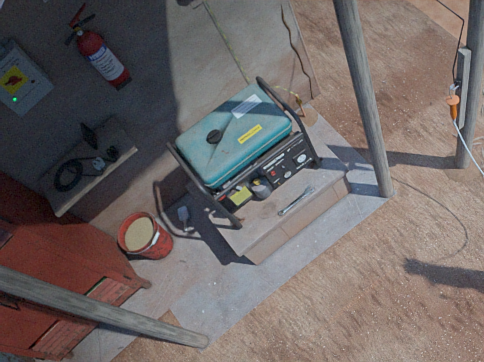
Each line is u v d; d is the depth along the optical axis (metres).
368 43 3.021
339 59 2.985
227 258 2.622
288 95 2.718
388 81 2.933
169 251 2.619
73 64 1.580
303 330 2.513
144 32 1.726
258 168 2.233
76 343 2.358
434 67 2.963
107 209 2.343
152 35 1.768
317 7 3.122
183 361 2.470
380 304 2.549
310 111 2.860
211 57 2.099
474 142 2.808
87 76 1.676
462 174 2.723
